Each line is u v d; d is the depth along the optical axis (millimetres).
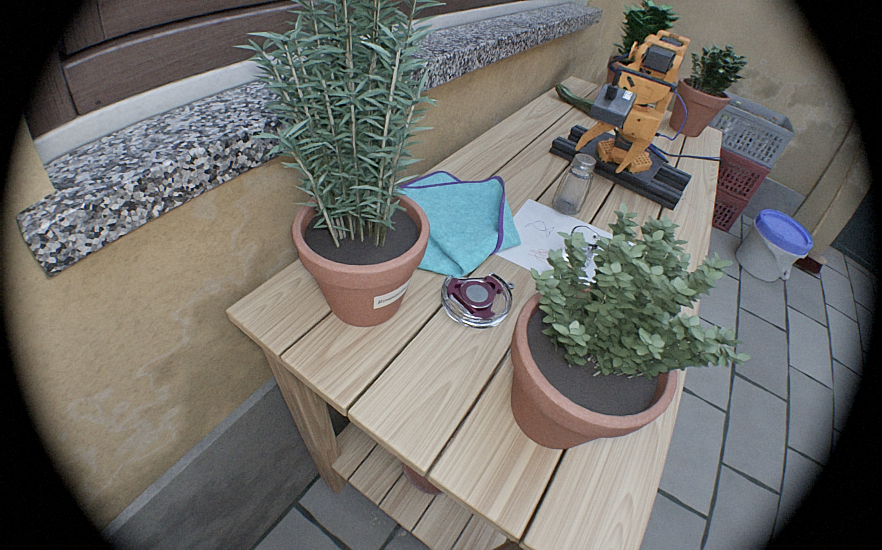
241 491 699
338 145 309
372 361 416
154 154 305
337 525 932
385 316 440
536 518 320
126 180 277
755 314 1637
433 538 746
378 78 253
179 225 376
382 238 377
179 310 422
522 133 862
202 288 438
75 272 301
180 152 311
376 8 232
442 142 770
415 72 523
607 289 241
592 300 263
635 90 472
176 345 440
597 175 762
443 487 336
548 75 1126
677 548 942
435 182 677
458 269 522
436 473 341
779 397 1323
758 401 1307
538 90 1114
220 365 524
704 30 1874
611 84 426
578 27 1026
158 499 496
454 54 582
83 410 357
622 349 249
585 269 557
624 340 247
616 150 682
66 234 250
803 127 1818
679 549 940
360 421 369
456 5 685
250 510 769
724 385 1350
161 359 428
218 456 584
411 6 247
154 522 506
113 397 387
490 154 776
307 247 356
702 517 1005
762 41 1731
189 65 360
